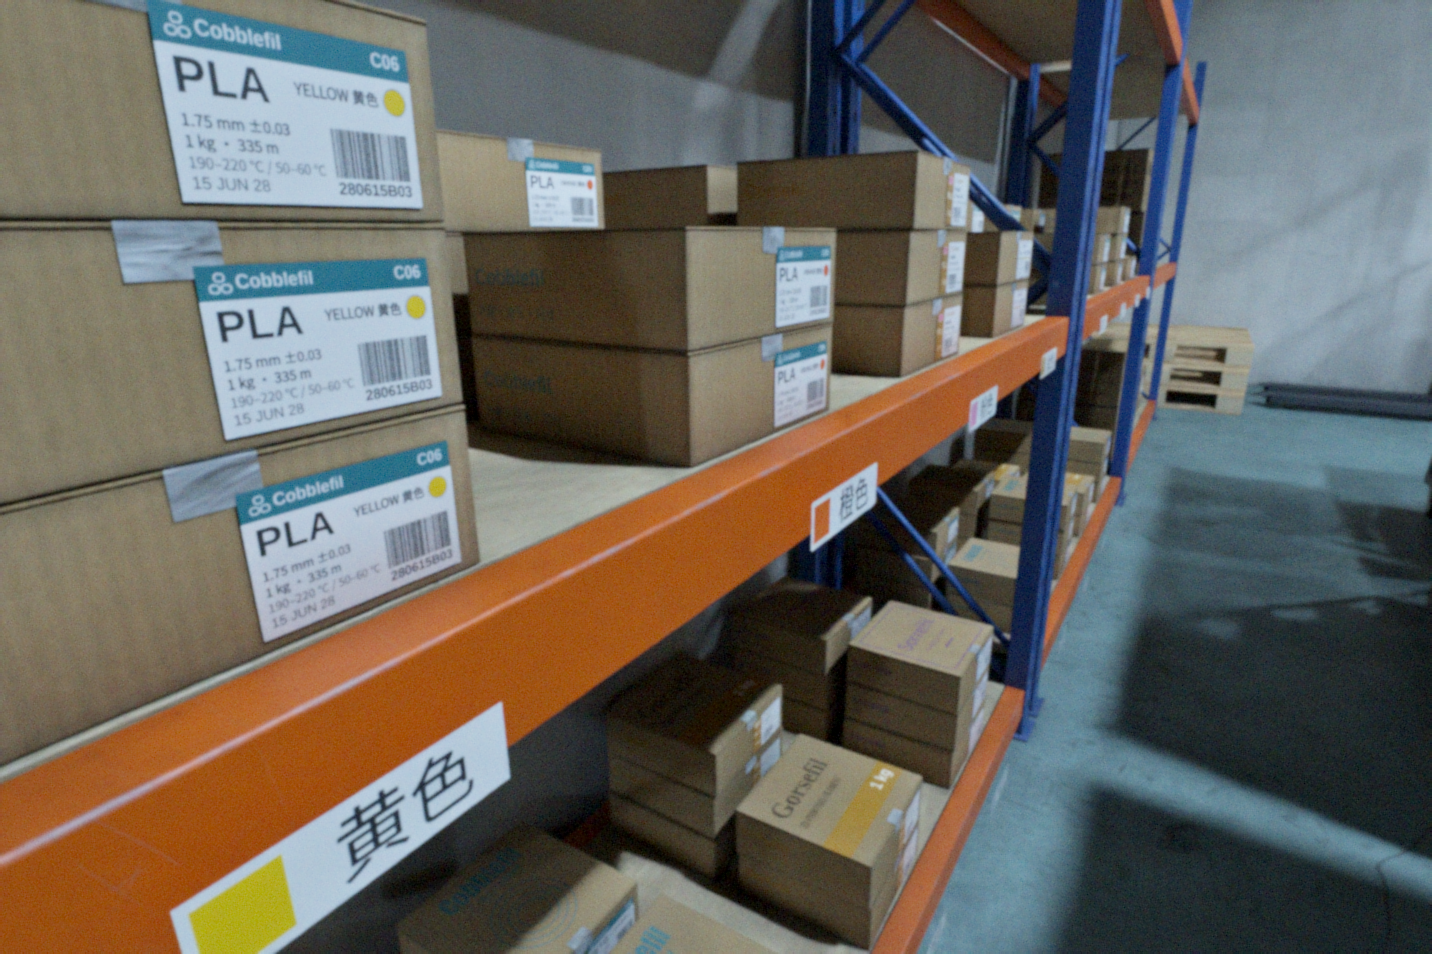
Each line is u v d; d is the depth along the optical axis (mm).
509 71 1017
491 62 991
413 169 308
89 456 232
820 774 1208
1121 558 2688
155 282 240
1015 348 1103
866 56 1677
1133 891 1317
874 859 1040
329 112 277
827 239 633
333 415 296
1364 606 2314
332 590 306
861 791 1169
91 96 219
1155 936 1230
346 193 287
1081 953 1203
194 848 233
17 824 204
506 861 1043
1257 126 5360
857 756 1249
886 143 2113
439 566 347
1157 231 2903
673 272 487
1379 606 2312
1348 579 2498
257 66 254
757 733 1250
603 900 980
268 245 267
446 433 340
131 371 238
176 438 252
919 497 2409
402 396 320
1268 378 5692
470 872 1025
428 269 322
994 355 1007
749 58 1489
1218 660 2033
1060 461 1645
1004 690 1703
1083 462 2873
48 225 216
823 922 1109
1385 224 5120
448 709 311
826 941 1096
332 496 300
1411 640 2115
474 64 970
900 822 1121
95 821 209
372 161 293
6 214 208
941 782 1399
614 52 1176
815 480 581
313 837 243
